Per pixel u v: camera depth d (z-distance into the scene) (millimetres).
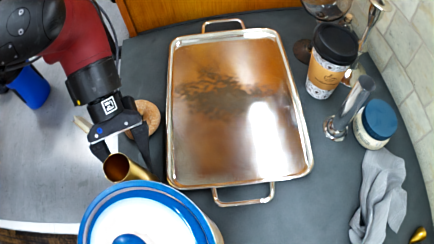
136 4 544
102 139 378
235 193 427
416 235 326
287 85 511
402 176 373
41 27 185
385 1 333
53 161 653
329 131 457
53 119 723
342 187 413
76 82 312
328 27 393
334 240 371
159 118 486
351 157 437
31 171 640
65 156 658
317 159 442
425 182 384
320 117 480
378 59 514
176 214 239
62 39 234
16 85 607
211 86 521
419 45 347
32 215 571
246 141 462
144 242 205
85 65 306
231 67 540
